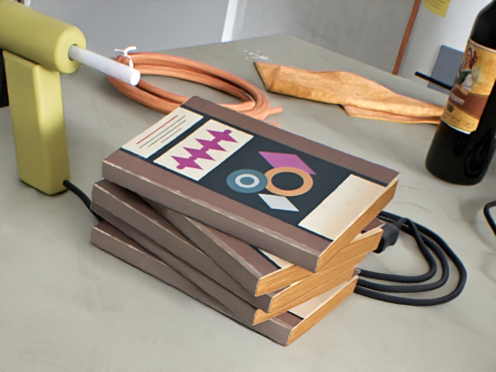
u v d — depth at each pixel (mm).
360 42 3399
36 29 561
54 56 558
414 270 638
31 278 526
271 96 953
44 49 559
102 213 576
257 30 3709
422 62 2740
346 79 1019
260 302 482
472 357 544
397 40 3290
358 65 1151
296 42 1199
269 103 877
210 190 505
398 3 3230
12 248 554
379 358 522
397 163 838
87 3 2565
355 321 556
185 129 556
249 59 1072
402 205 745
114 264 561
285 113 909
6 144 698
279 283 478
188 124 560
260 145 541
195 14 2305
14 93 600
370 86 1013
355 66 1144
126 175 523
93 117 790
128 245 556
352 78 1023
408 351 536
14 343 465
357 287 586
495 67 729
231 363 488
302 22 3543
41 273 534
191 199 499
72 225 597
